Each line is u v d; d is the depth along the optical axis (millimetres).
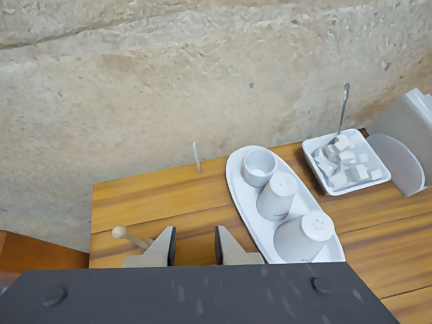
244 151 335
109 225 311
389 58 283
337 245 266
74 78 216
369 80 310
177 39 207
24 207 402
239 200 315
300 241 224
